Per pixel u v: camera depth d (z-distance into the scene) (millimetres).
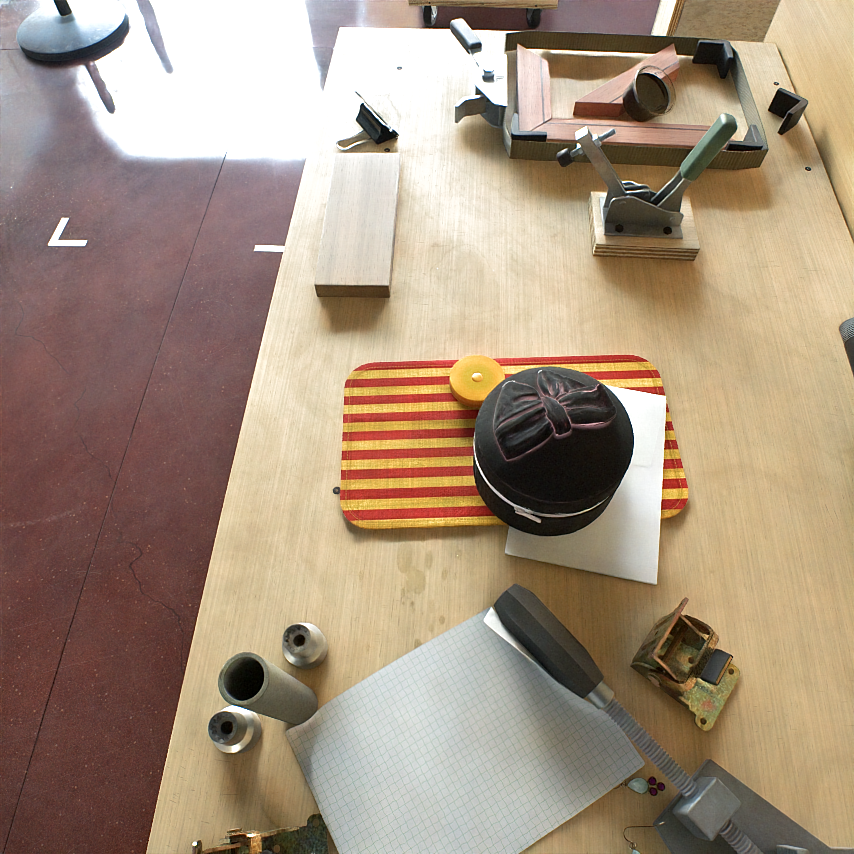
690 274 645
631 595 487
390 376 584
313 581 496
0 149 2155
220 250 1894
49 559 1432
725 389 577
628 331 610
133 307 1792
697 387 578
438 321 619
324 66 2352
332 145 751
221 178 2052
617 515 513
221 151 2119
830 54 722
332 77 819
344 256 637
